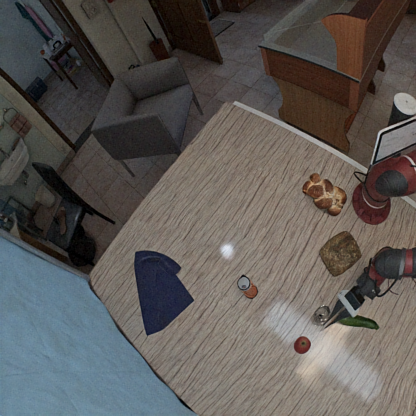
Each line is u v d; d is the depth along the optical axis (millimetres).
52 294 918
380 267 684
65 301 975
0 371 456
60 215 2105
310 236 1139
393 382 770
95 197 2703
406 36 2443
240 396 937
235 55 3030
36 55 4563
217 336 1077
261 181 1323
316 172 1254
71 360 680
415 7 2484
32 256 1011
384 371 797
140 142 2100
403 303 877
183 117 2238
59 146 2922
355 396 795
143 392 840
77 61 3868
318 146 1309
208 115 2689
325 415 801
